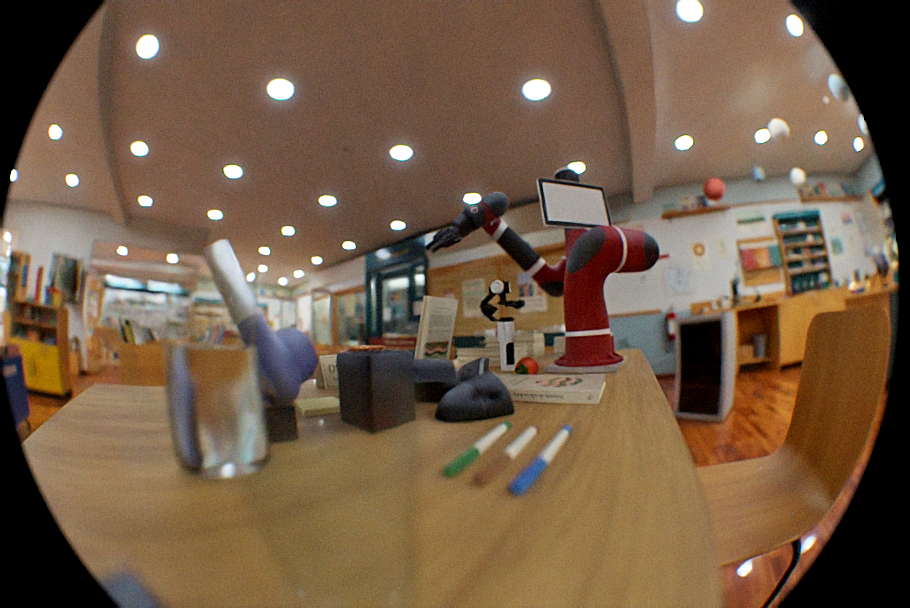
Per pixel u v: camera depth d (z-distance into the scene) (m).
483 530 0.127
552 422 0.318
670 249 3.136
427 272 5.066
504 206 0.946
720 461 0.830
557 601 0.062
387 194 3.747
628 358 0.781
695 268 2.881
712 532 0.060
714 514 0.244
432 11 1.140
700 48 0.869
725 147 1.884
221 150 2.094
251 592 0.050
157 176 2.003
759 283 2.171
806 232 1.485
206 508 0.099
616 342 3.557
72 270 1.391
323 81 1.641
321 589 0.069
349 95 1.859
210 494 0.116
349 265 6.660
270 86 1.521
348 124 2.231
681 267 3.017
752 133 1.419
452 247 4.765
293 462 0.206
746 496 0.224
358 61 1.512
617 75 1.447
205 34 0.753
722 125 1.576
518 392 0.449
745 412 1.192
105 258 2.885
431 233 5.088
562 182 0.769
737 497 0.242
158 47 0.565
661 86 1.462
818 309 1.165
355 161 2.868
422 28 1.280
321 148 2.528
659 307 3.205
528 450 0.243
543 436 0.275
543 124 2.316
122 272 4.181
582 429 0.276
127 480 0.072
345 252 6.350
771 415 0.917
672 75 1.289
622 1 0.725
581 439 0.249
